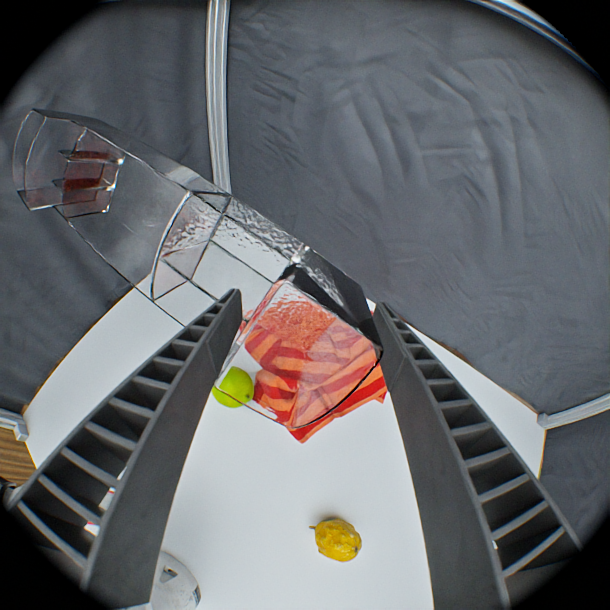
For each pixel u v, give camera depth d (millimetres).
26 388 196
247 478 264
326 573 179
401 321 88
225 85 277
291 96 262
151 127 254
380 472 291
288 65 220
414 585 153
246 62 237
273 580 163
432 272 358
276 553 196
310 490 266
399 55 150
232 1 132
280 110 292
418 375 60
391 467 297
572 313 203
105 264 321
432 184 254
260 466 278
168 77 204
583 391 235
